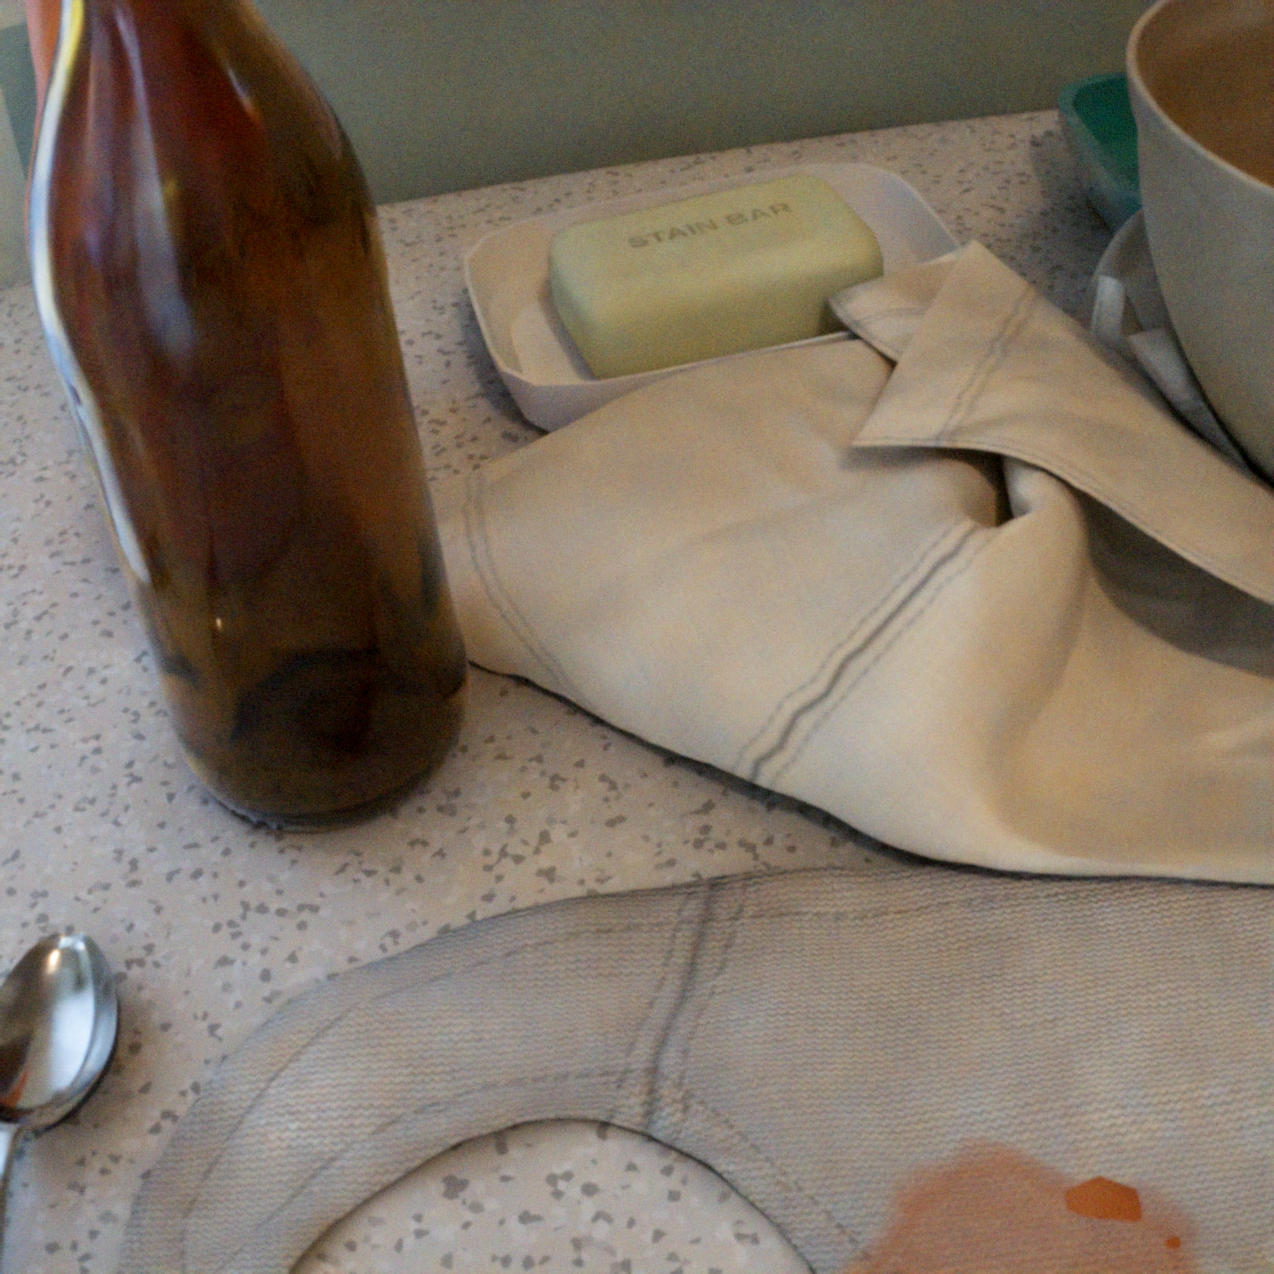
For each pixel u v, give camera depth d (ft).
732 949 1.108
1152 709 1.212
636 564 1.225
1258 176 1.415
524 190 1.863
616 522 1.254
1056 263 1.668
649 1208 0.990
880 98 1.941
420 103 1.870
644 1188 1.000
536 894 1.167
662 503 1.259
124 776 1.282
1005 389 1.243
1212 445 1.328
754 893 1.137
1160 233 1.203
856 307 1.489
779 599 1.174
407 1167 1.012
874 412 1.250
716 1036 1.057
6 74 1.763
